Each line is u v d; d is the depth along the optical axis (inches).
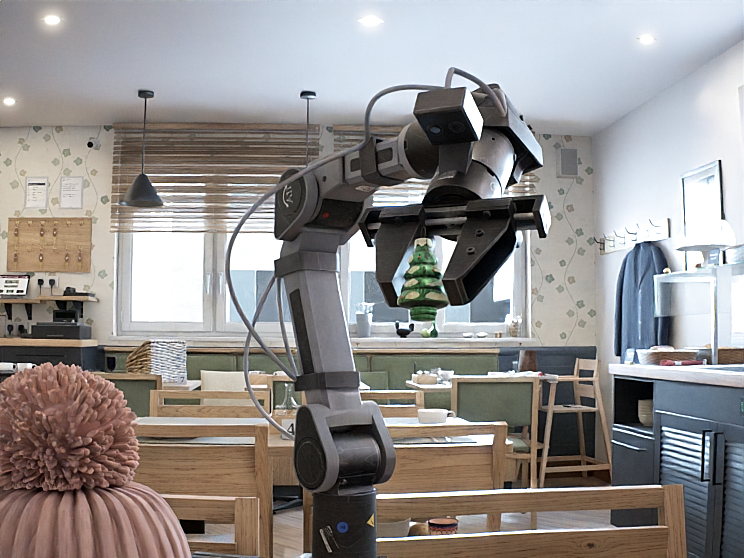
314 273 37.52
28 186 233.19
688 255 185.87
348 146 238.94
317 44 171.65
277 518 189.36
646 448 145.81
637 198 215.88
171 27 159.87
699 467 126.14
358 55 178.79
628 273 210.76
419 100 26.30
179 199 235.19
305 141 241.24
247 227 236.04
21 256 231.48
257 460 79.85
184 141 236.05
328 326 36.96
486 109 28.54
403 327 241.19
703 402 125.11
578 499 44.86
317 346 36.29
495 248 25.42
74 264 232.79
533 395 176.97
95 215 234.73
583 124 234.96
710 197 175.07
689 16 149.09
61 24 155.21
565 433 243.55
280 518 189.42
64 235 232.94
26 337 225.73
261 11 152.77
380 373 233.00
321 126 241.89
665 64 178.35
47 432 18.82
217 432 78.68
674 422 135.04
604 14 151.01
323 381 35.73
